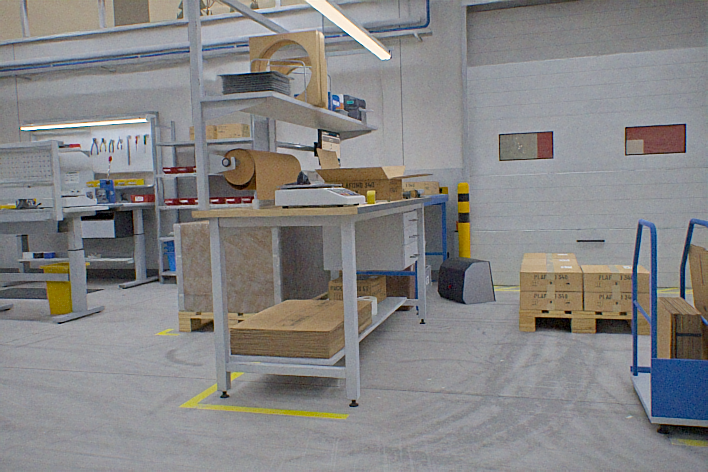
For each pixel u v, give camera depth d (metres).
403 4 6.327
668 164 5.634
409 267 4.920
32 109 7.685
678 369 2.363
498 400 2.854
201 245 4.417
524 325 4.156
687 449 2.279
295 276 4.544
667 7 5.624
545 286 4.107
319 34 3.265
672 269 5.606
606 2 5.759
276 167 3.243
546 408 2.734
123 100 7.319
